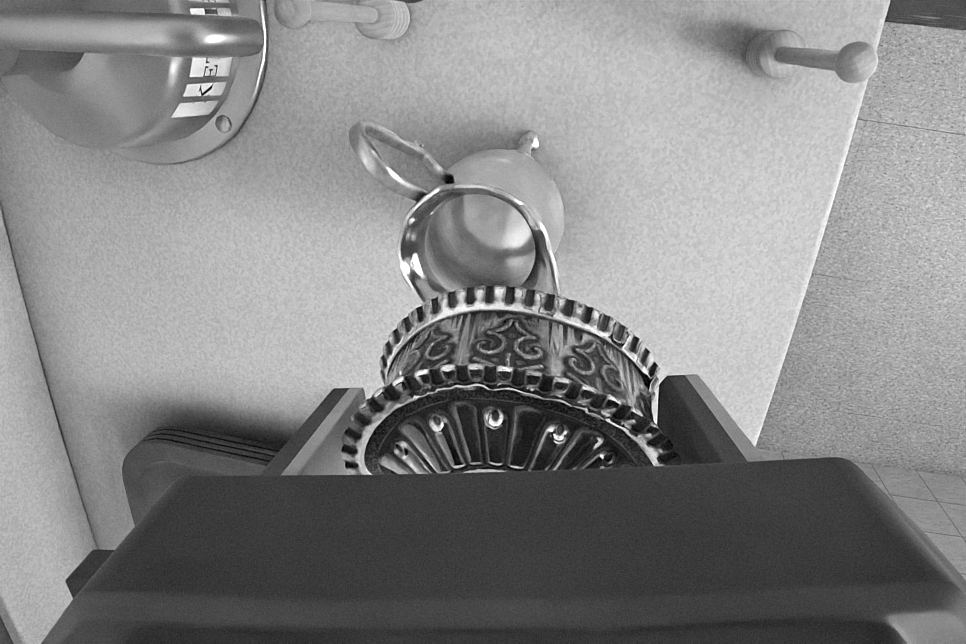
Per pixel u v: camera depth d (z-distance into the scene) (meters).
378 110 0.310
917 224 1.121
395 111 0.309
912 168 1.081
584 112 0.295
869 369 1.261
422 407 0.116
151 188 0.348
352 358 0.376
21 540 0.419
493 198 0.311
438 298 0.136
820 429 1.339
